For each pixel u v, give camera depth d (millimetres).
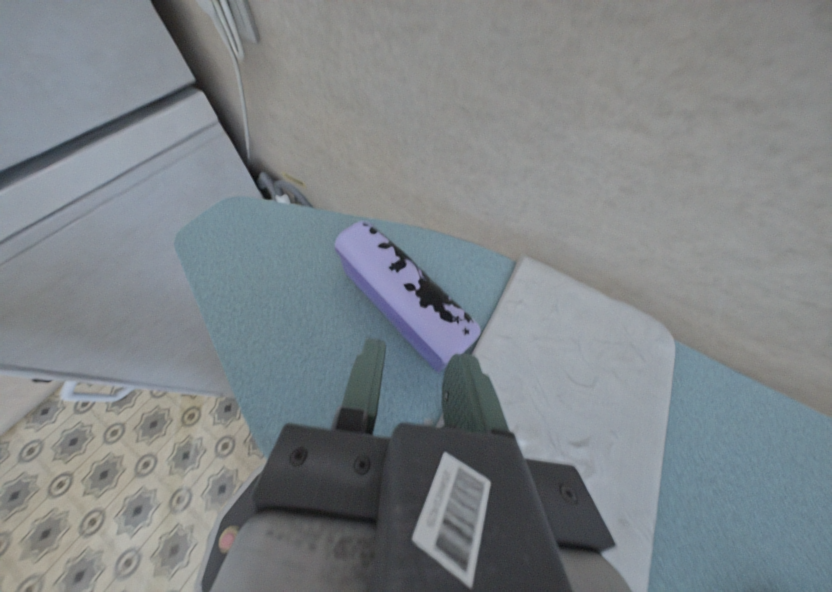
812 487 224
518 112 246
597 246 306
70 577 783
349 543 54
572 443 228
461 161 318
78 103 325
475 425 93
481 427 92
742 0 146
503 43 215
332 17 272
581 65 200
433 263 313
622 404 246
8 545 809
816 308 236
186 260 299
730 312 281
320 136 423
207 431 974
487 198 339
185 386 740
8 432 944
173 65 380
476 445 56
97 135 365
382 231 333
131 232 441
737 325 287
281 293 286
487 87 244
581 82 207
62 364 455
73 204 367
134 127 379
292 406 234
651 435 235
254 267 299
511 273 312
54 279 389
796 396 314
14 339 386
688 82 178
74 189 360
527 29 201
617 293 341
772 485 223
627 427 236
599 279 340
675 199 231
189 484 899
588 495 71
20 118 296
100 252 420
